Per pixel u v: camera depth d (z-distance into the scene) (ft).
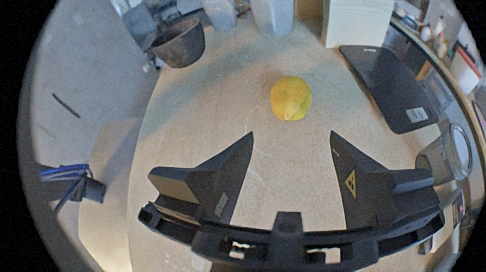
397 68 0.675
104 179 0.874
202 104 0.825
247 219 0.516
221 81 0.891
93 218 0.699
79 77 1.803
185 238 0.196
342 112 0.660
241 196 0.563
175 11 11.200
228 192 0.301
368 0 0.522
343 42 0.856
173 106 0.869
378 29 0.699
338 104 0.684
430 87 3.284
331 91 0.728
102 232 0.636
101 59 2.464
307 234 0.177
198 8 10.585
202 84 0.912
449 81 0.617
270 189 0.559
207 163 0.286
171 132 0.772
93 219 0.694
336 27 0.756
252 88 0.817
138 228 0.532
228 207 0.304
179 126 0.781
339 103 0.686
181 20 10.547
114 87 3.130
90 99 2.262
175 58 0.904
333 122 0.644
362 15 0.635
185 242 0.179
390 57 0.733
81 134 1.970
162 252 0.469
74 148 1.718
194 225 0.208
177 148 0.715
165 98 0.927
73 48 1.364
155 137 0.779
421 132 0.511
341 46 0.826
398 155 0.503
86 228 0.645
